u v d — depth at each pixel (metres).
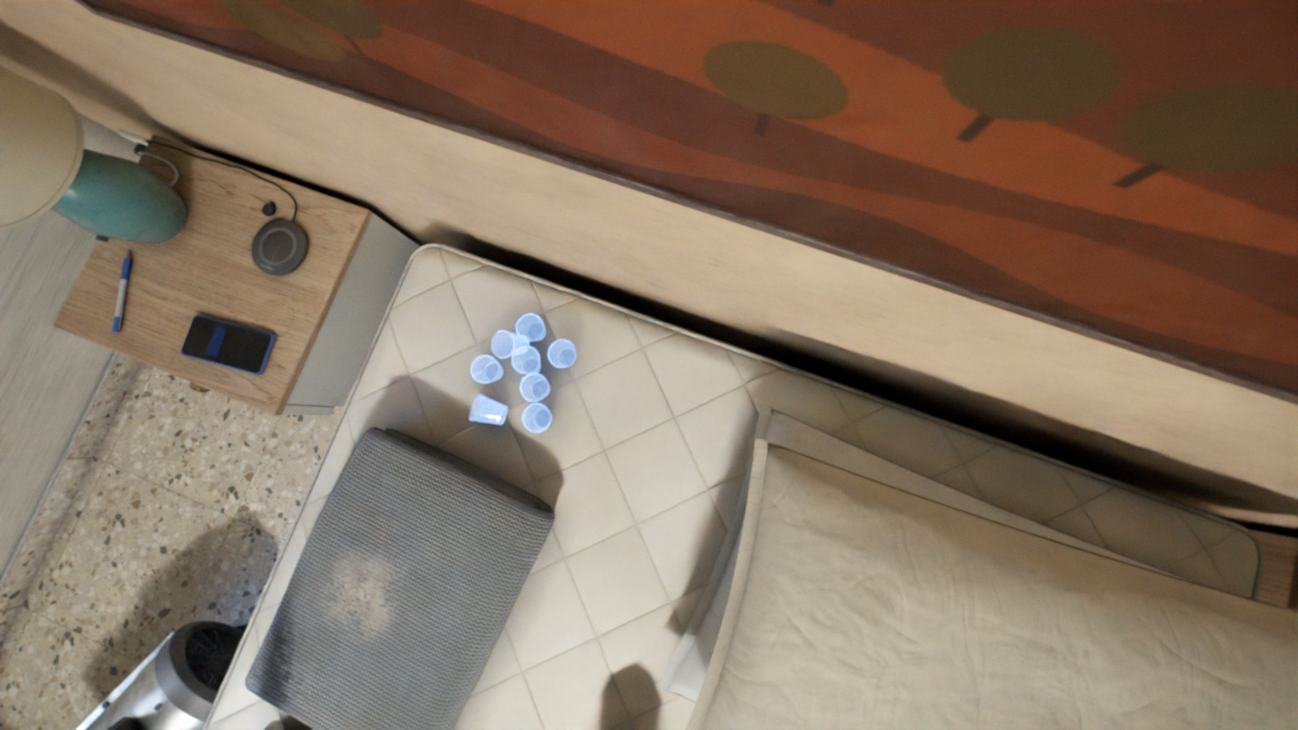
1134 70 0.166
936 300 0.471
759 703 0.556
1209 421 0.517
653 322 0.870
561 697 0.780
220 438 1.465
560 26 0.246
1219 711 0.507
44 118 0.708
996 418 0.837
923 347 0.618
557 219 0.650
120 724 1.025
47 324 1.278
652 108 0.284
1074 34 0.162
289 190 0.974
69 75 0.853
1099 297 0.307
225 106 0.697
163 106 0.826
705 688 0.600
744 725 0.557
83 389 1.403
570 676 0.783
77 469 1.445
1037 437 0.863
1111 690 0.512
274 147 0.823
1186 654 0.523
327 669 0.722
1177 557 0.760
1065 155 0.211
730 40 0.216
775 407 0.827
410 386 0.866
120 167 0.856
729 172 0.322
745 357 0.851
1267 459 0.563
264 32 0.367
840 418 0.818
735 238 0.501
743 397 0.832
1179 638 0.529
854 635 0.541
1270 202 0.197
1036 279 0.313
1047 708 0.512
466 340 0.873
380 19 0.296
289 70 0.412
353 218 0.957
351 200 1.021
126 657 1.388
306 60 0.387
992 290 0.348
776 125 0.260
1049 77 0.179
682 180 0.355
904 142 0.238
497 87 0.323
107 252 0.976
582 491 0.824
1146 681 0.513
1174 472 0.761
